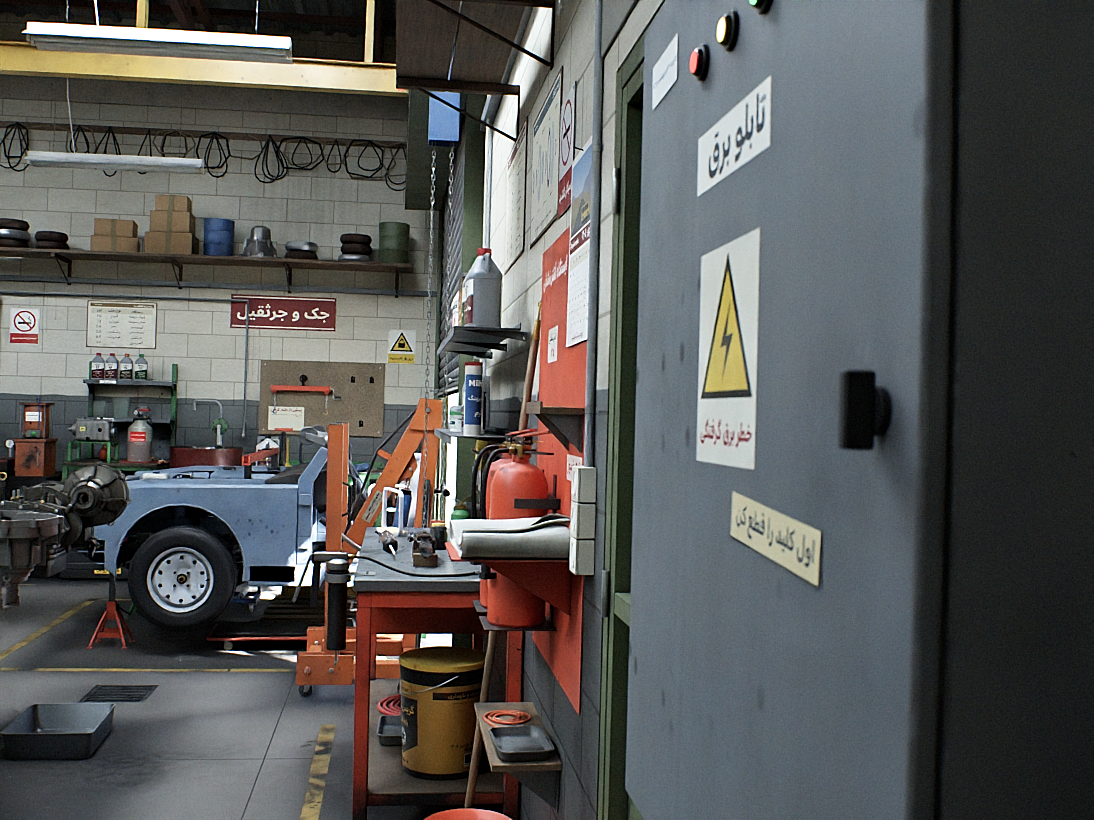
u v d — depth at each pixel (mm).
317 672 4854
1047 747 466
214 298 8871
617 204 2016
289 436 8993
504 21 3171
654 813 892
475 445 5106
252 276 8950
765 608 643
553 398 2754
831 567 547
